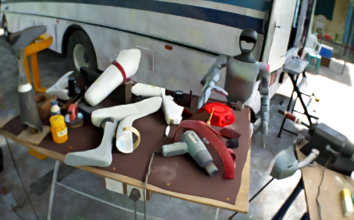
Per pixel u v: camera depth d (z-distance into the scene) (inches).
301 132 116.45
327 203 35.81
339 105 154.95
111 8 98.74
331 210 34.28
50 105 46.19
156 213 67.57
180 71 88.62
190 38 81.02
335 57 322.44
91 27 111.72
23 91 34.21
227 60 58.77
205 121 50.25
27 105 35.27
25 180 69.11
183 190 33.26
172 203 71.64
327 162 43.30
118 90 52.63
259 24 65.40
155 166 37.08
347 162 42.05
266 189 79.93
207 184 34.75
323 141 44.54
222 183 35.15
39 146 37.15
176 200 72.87
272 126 119.02
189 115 51.09
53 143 38.50
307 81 112.22
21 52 31.74
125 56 49.95
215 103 54.03
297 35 119.25
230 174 35.48
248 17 66.54
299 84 106.30
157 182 34.12
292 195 50.12
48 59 177.44
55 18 130.46
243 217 68.69
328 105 152.08
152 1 84.66
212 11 72.57
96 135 42.25
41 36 82.28
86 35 119.88
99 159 34.20
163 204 70.91
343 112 145.00
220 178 36.10
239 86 59.04
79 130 42.89
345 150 41.69
